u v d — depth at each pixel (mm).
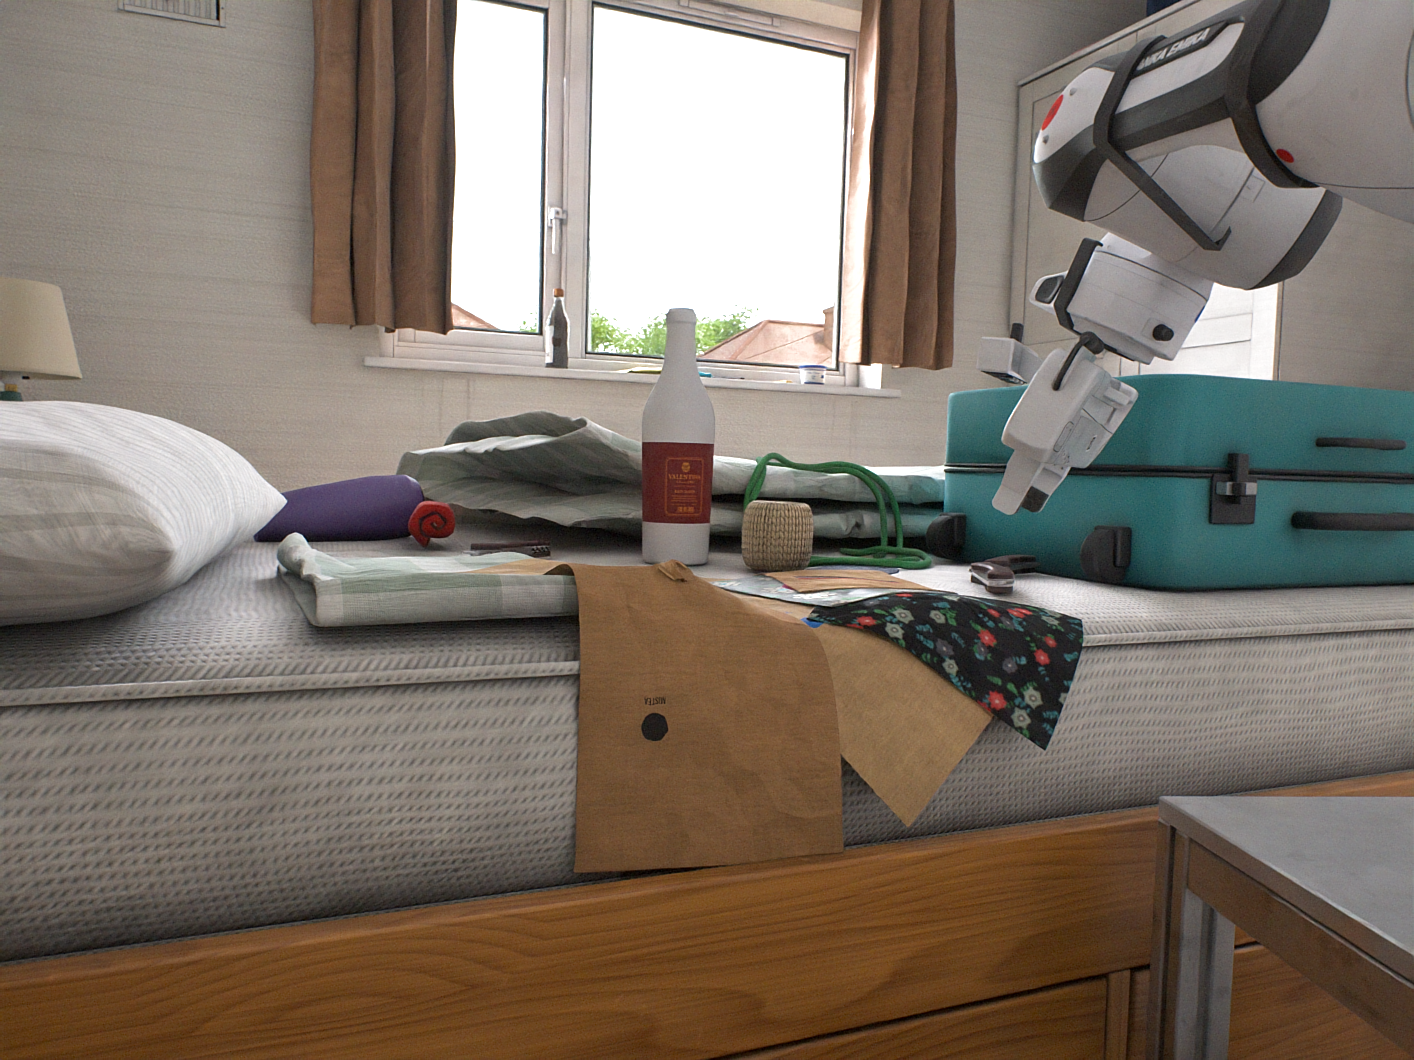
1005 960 759
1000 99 3560
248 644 640
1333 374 2756
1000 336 3624
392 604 657
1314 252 634
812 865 692
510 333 3127
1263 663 927
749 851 700
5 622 592
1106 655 861
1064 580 1078
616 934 638
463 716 651
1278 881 621
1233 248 629
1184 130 520
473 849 656
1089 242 745
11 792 556
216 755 595
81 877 572
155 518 544
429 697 646
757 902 675
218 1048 553
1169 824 747
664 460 1127
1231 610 960
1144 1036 819
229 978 553
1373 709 983
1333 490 1079
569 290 3160
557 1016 626
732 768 704
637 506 1259
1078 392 689
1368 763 997
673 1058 658
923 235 3332
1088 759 852
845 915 702
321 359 2766
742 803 703
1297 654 945
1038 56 3610
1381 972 539
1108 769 863
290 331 2732
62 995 522
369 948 580
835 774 715
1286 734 939
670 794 694
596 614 690
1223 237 622
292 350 2737
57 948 577
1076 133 618
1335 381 2761
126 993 534
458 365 2848
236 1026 555
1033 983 771
